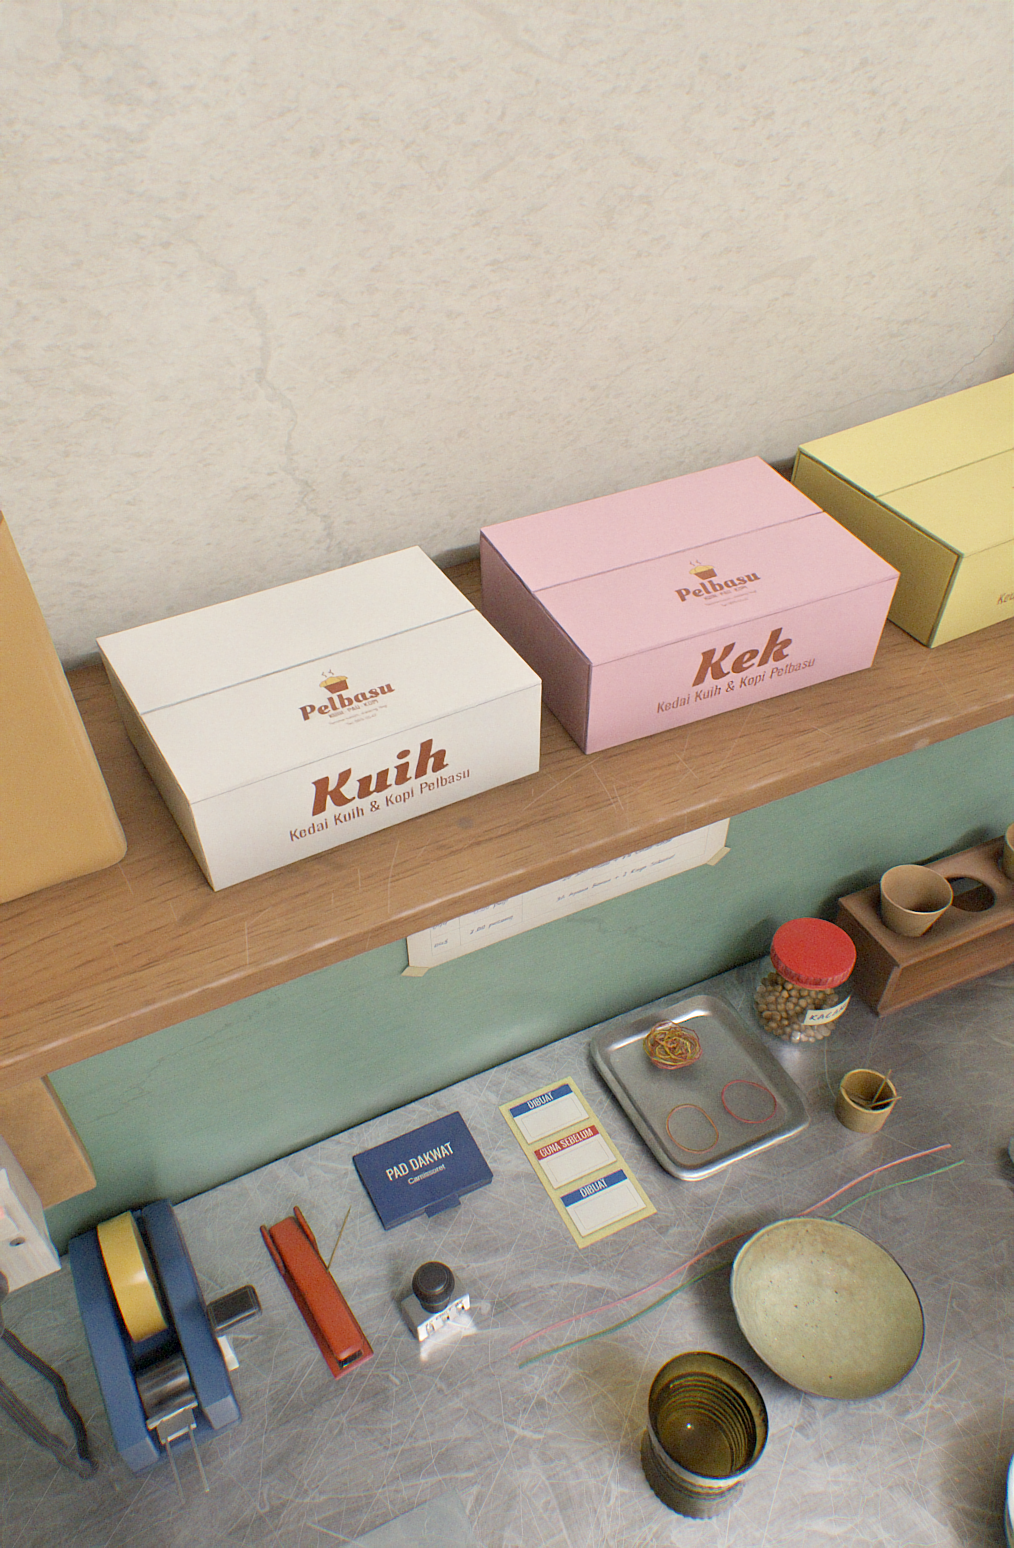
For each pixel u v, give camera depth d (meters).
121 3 0.499
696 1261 1.095
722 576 0.635
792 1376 0.995
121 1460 1.000
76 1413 1.008
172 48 0.516
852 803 1.179
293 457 0.661
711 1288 1.079
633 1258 1.097
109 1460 1.001
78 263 0.553
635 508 0.680
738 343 0.739
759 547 0.652
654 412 0.746
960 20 0.662
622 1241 1.107
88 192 0.536
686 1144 1.167
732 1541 0.958
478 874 0.582
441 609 0.619
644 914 1.157
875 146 0.690
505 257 0.636
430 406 0.676
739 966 1.318
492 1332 1.056
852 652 0.665
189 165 0.546
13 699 0.499
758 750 0.639
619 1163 1.154
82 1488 0.989
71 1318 1.073
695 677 0.627
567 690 0.629
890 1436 1.004
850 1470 0.989
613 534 0.663
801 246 0.712
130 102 0.521
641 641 0.599
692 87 0.621
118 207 0.545
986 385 0.761
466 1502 0.975
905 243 0.743
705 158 0.649
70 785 0.541
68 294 0.559
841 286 0.744
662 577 0.635
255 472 0.657
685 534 0.662
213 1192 1.144
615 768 0.631
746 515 0.673
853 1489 0.980
